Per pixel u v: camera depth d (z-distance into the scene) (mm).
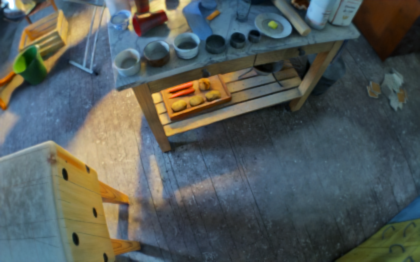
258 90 1457
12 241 499
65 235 535
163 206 1416
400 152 1560
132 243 1193
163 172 1491
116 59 747
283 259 1303
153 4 908
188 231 1366
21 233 512
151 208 1409
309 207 1421
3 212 528
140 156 1526
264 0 904
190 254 1316
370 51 1936
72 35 1929
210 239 1350
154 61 747
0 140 1532
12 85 1734
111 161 1507
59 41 1893
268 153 1545
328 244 1329
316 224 1380
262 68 1457
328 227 1370
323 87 1573
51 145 618
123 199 1310
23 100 1673
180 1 914
